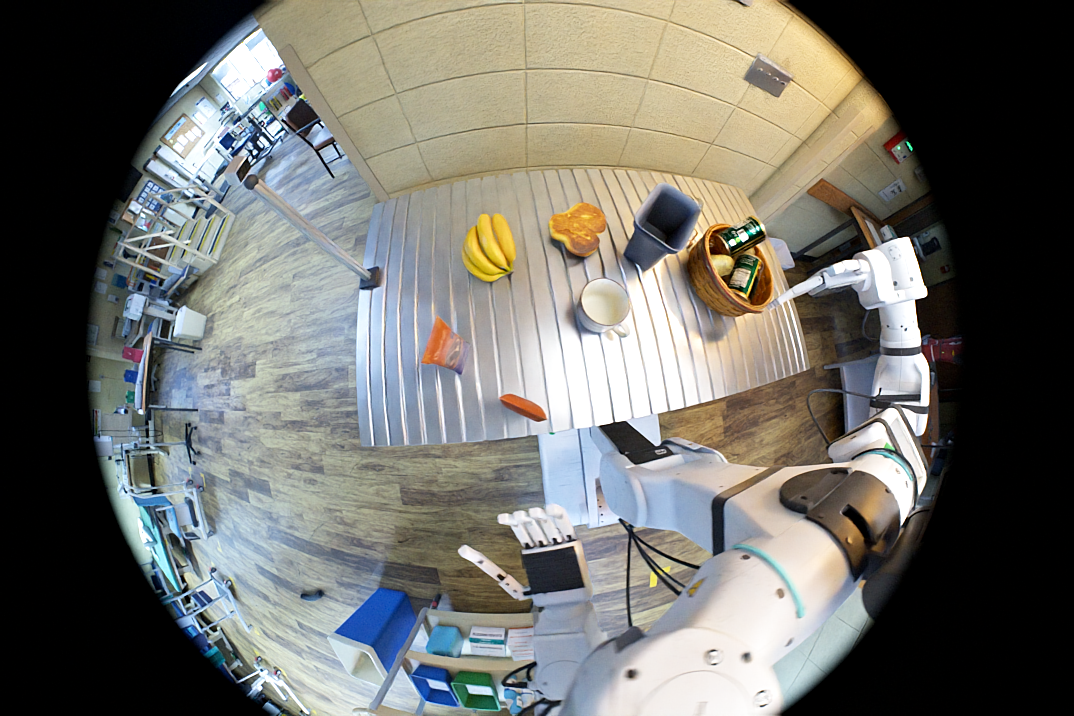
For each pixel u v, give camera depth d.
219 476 1.181
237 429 1.270
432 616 0.861
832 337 1.261
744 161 0.642
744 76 0.286
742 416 1.205
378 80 0.357
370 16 0.169
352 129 0.484
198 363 1.412
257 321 1.439
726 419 1.209
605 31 0.283
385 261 0.587
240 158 0.143
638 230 0.440
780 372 0.499
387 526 1.154
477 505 1.179
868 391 0.929
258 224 1.692
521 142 0.693
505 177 0.627
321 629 0.922
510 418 0.508
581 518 0.793
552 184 0.616
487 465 1.218
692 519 0.253
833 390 0.260
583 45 0.334
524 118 0.592
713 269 0.443
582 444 0.855
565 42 0.328
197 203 1.704
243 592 0.905
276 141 1.973
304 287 1.461
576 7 0.223
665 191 0.467
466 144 0.673
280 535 1.107
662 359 0.520
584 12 0.235
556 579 0.219
